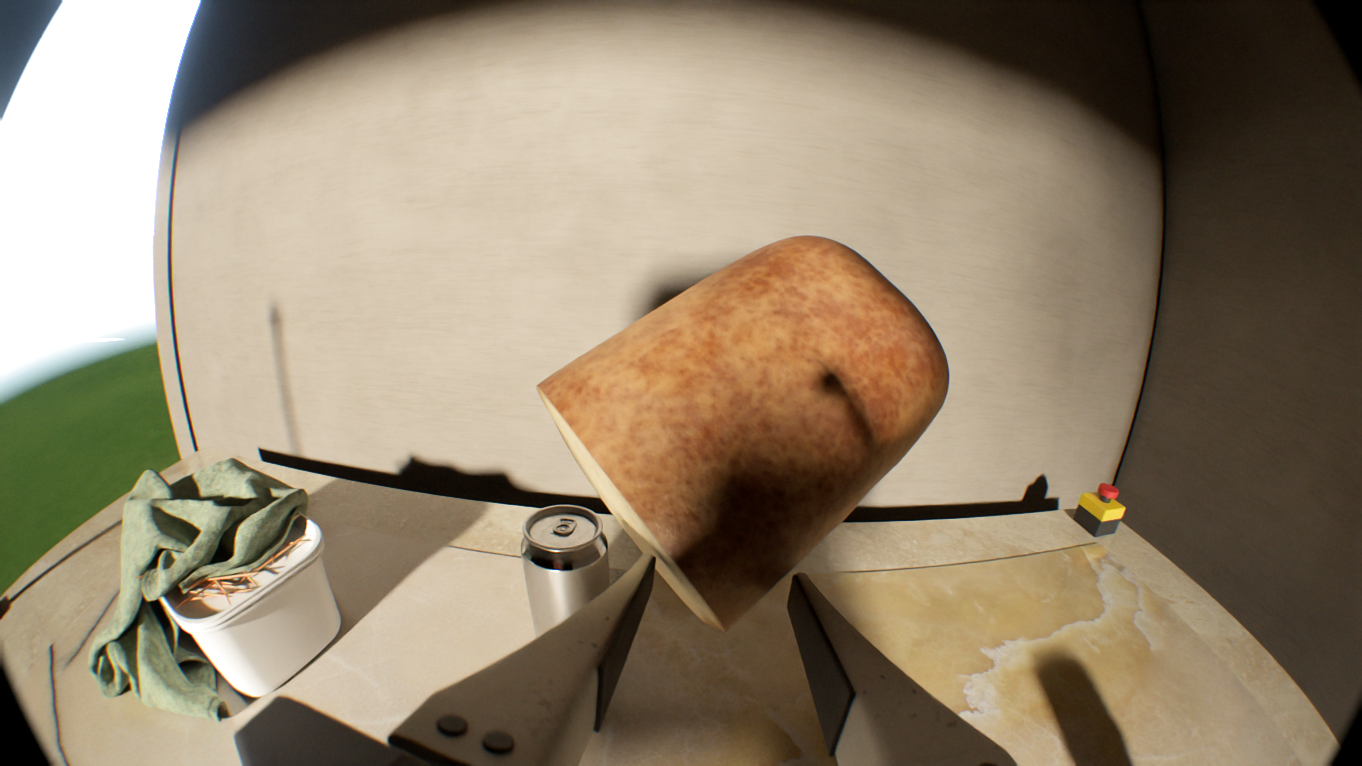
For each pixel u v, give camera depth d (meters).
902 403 0.150
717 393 0.139
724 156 0.610
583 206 0.630
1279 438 0.307
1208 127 0.379
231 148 0.540
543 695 0.059
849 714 0.069
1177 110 0.453
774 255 0.174
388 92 0.552
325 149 0.573
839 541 0.581
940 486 0.775
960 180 0.612
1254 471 0.366
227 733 0.157
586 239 0.645
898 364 0.152
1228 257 0.423
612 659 0.081
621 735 0.289
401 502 0.576
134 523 0.187
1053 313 0.675
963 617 0.417
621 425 0.133
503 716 0.051
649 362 0.144
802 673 0.361
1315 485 0.197
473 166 0.605
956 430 0.741
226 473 0.335
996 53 0.533
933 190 0.619
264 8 0.432
